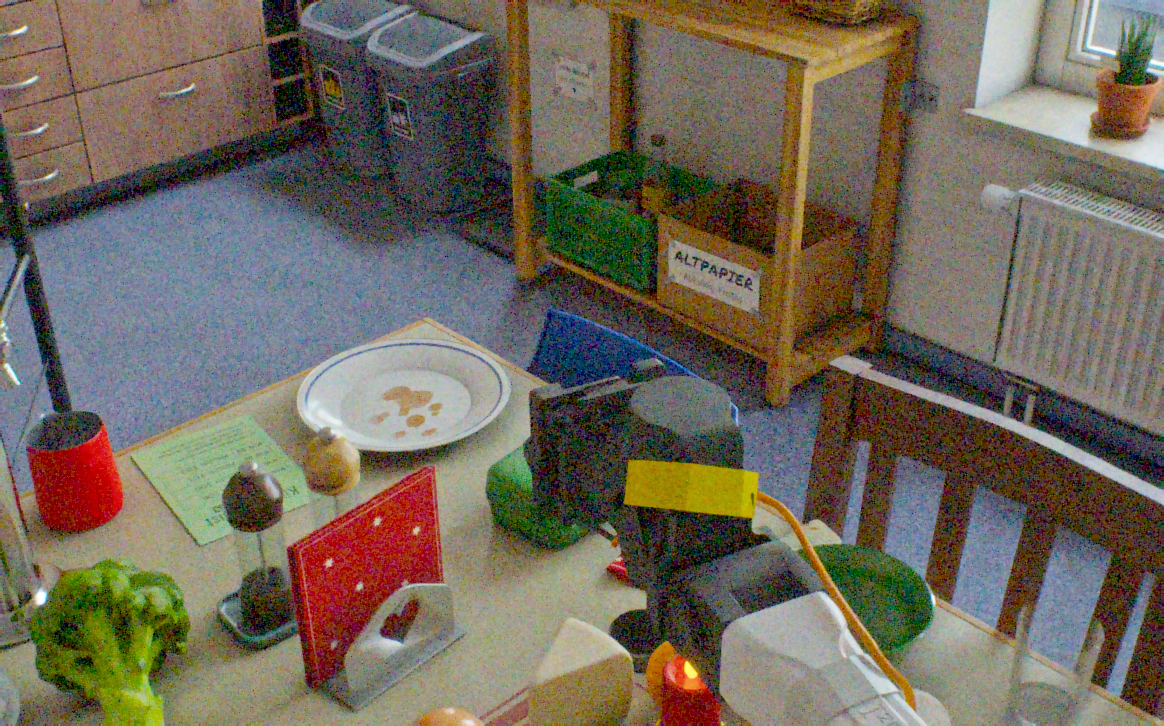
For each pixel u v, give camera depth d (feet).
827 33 9.110
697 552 2.556
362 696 4.154
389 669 4.236
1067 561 8.481
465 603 4.535
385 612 4.128
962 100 9.455
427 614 4.287
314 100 14.965
